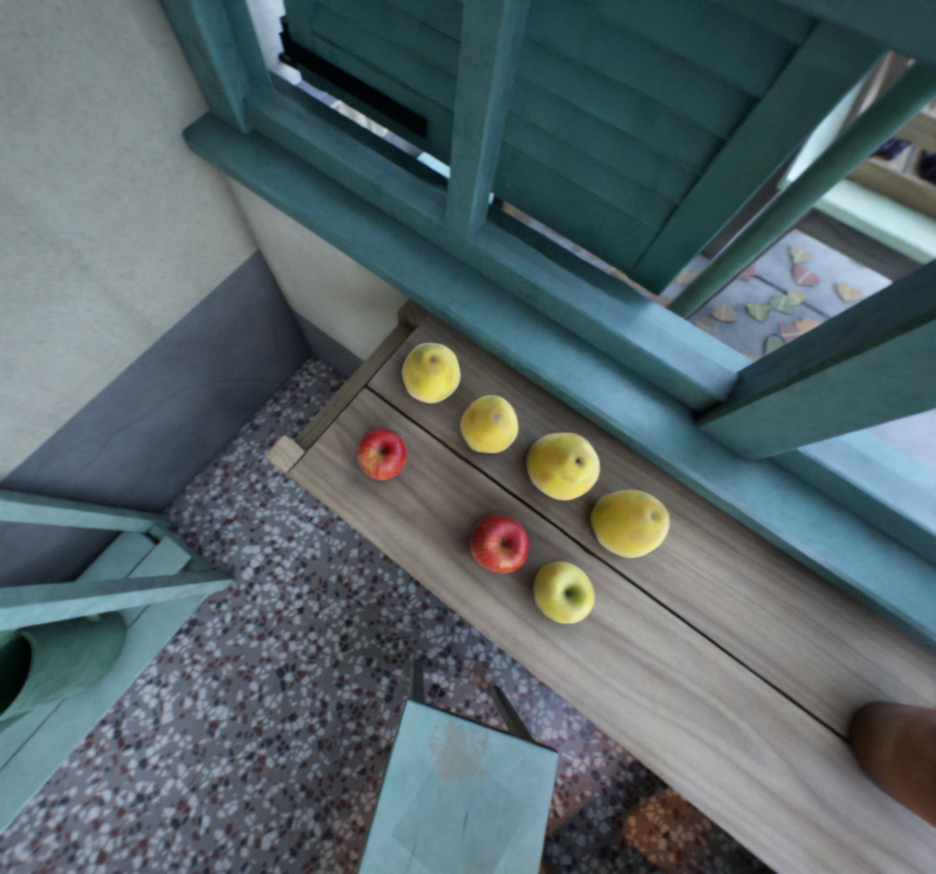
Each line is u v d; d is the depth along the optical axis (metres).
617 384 0.579
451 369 0.557
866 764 0.485
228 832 1.095
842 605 0.554
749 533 0.580
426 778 0.771
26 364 0.723
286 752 1.152
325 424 0.634
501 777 0.774
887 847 0.474
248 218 0.901
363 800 1.124
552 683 0.516
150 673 1.201
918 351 0.326
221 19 0.570
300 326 1.340
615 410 0.567
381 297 0.791
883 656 0.536
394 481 0.588
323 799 1.122
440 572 0.552
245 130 0.696
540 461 0.533
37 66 0.519
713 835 1.121
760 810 0.482
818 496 0.538
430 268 0.630
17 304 0.657
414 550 0.560
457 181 0.516
